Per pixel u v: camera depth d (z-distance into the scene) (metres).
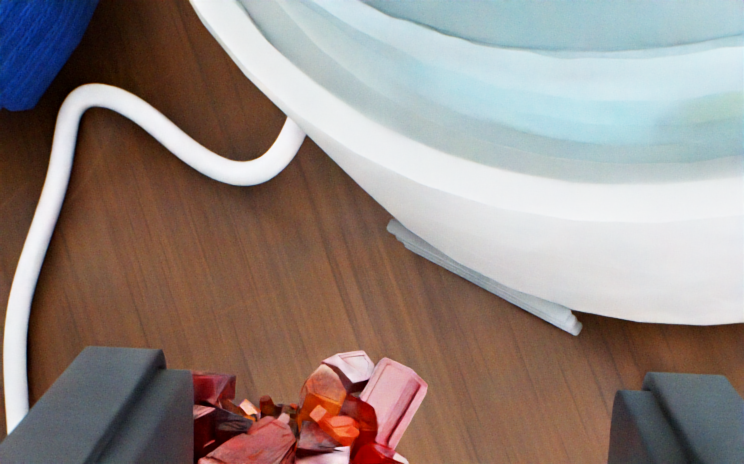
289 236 0.350
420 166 0.240
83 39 0.372
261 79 0.250
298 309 0.348
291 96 0.248
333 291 0.346
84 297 0.363
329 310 0.346
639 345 0.325
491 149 0.249
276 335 0.348
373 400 0.135
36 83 0.355
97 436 0.089
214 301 0.354
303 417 0.130
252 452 0.123
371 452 0.127
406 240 0.309
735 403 0.101
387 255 0.343
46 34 0.346
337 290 0.346
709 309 0.279
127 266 0.361
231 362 0.351
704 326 0.322
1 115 0.376
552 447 0.328
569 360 0.329
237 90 0.359
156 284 0.358
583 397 0.327
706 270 0.252
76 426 0.090
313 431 0.126
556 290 0.284
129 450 0.091
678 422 0.097
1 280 0.370
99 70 0.369
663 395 0.103
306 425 0.127
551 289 0.285
